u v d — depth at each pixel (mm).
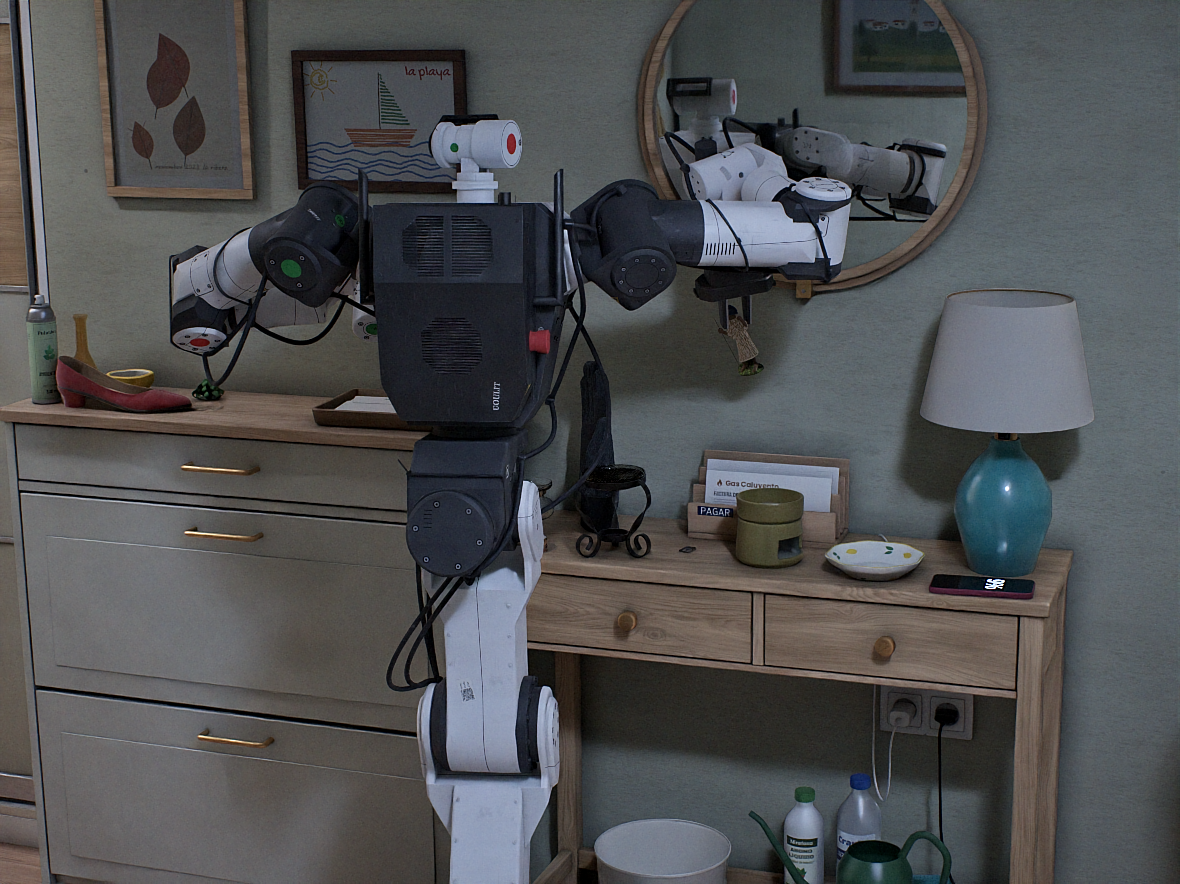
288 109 3528
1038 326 2935
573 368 3451
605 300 3405
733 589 3098
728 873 3505
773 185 2937
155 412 3501
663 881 3296
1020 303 3120
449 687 2922
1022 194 3134
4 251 3824
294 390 3644
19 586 3636
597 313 3415
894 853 3239
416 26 3414
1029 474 3039
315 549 3410
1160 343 3111
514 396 2669
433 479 2695
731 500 3298
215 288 2887
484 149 2763
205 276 2888
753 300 3317
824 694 3423
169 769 3607
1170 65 3019
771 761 3482
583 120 3350
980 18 3098
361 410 3400
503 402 2674
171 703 3859
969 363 2962
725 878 3378
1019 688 2985
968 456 3251
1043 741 3256
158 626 3549
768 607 3094
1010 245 3157
